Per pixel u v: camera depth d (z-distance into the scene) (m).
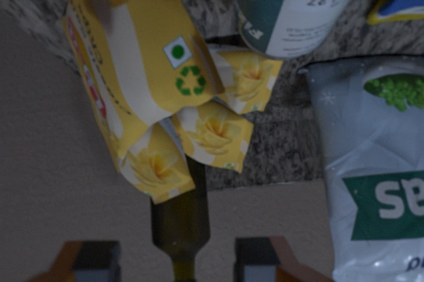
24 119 0.683
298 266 0.094
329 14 0.192
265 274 0.095
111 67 0.181
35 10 0.271
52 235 0.625
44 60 0.708
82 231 0.620
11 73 0.710
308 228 0.580
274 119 0.594
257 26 0.211
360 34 0.349
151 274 0.591
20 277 0.614
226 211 0.601
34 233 0.629
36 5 0.265
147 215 0.614
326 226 0.577
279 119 0.596
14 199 0.648
